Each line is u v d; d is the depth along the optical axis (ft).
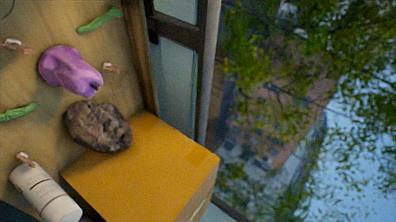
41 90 1.579
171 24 1.811
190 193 2.007
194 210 2.508
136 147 2.308
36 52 1.431
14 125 1.542
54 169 2.033
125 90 2.302
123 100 2.353
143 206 1.915
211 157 2.263
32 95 1.544
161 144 2.345
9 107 1.459
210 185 2.580
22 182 1.635
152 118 2.577
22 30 1.311
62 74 1.413
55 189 1.634
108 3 1.676
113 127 1.970
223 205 3.754
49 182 1.670
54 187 1.647
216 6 1.500
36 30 1.371
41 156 1.849
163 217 1.862
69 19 1.500
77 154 2.182
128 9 1.752
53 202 1.542
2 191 1.712
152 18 1.880
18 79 1.422
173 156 2.254
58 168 2.067
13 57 1.340
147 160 2.212
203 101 2.173
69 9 1.469
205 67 1.849
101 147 1.868
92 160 2.189
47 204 1.535
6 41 1.241
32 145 1.731
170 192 2.006
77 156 2.195
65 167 2.129
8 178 1.700
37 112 1.634
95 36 1.721
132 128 2.471
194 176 2.118
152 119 2.567
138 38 1.910
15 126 1.551
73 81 1.391
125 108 2.444
